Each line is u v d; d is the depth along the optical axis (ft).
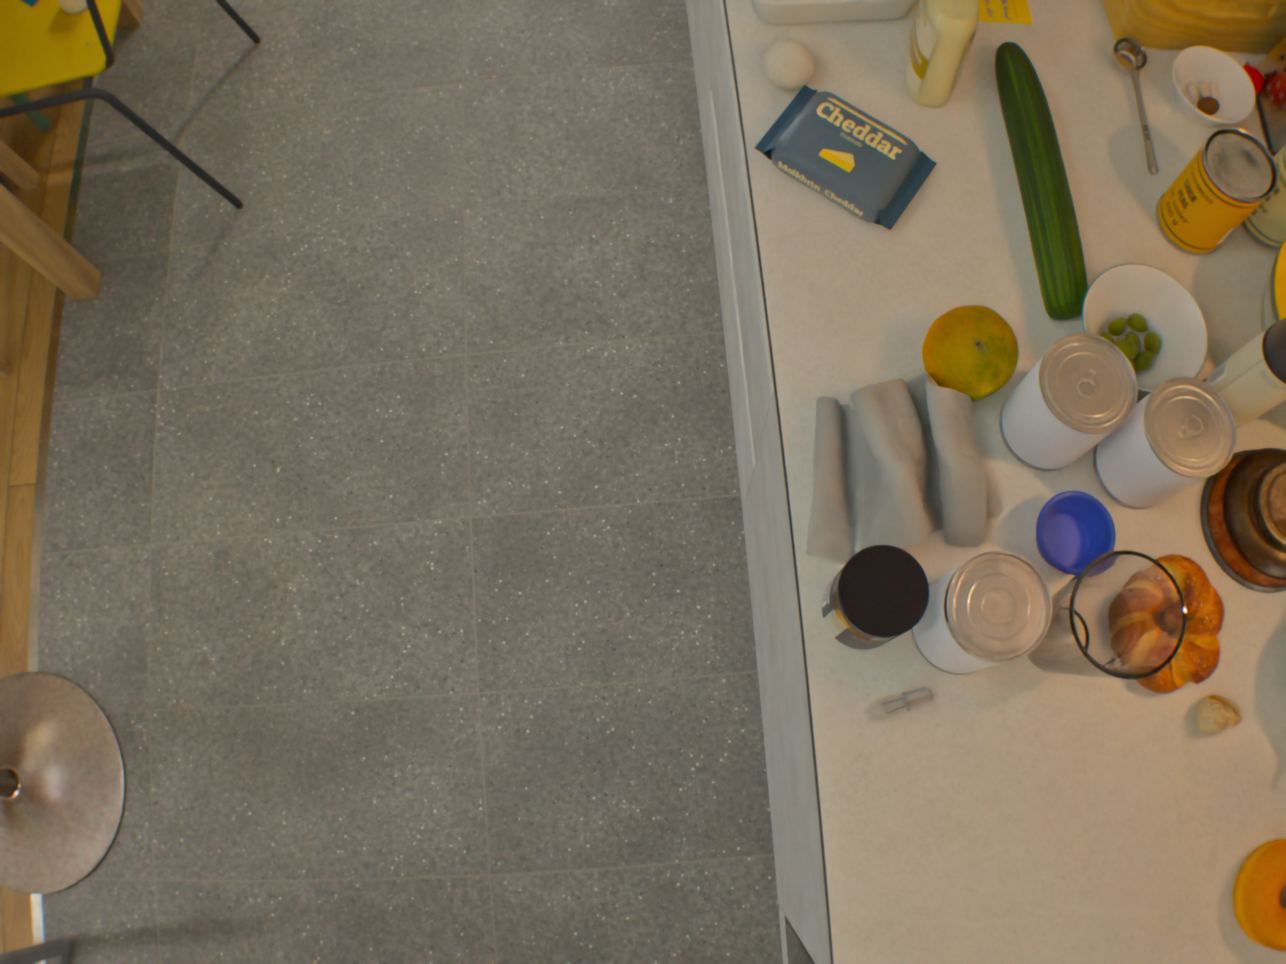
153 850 5.352
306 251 6.184
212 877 5.313
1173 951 2.405
